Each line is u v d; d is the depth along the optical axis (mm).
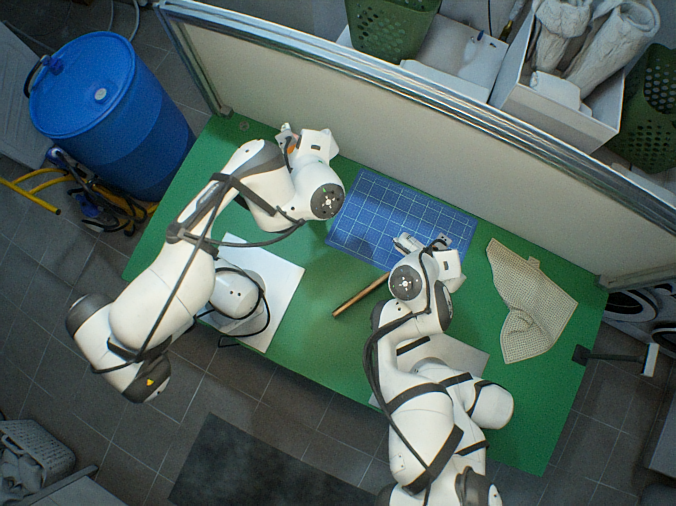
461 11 1474
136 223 2102
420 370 859
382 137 1106
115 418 1882
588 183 767
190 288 587
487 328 1230
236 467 1831
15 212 2132
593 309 1236
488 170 1004
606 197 837
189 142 1882
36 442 1672
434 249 893
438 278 868
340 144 1275
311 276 1271
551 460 1814
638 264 1033
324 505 1788
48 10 2494
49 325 1985
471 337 1225
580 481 1782
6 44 1564
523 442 1151
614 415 1851
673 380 1837
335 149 859
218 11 834
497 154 915
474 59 1334
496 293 1253
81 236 2091
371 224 1301
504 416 806
